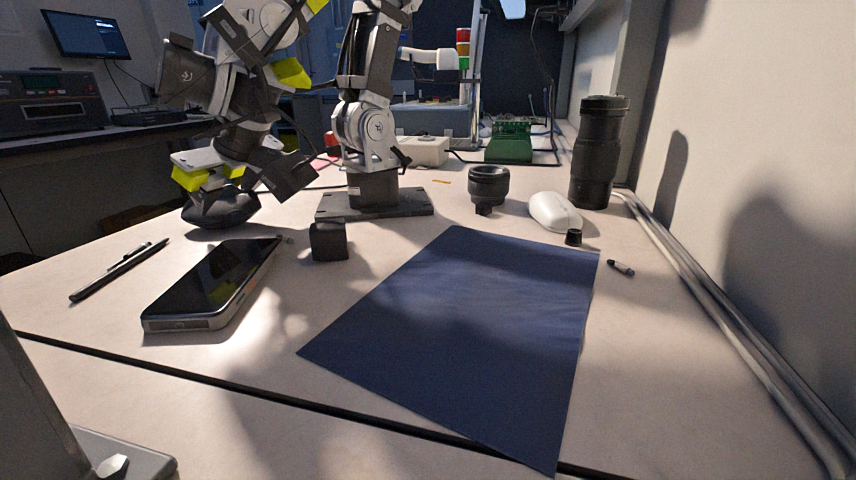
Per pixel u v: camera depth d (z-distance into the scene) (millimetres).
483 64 1799
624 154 629
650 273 368
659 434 204
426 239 457
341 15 4559
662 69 555
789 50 287
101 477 174
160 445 204
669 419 213
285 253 428
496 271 376
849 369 215
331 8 4505
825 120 247
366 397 232
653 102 582
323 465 191
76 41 1893
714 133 389
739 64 354
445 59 959
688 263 375
